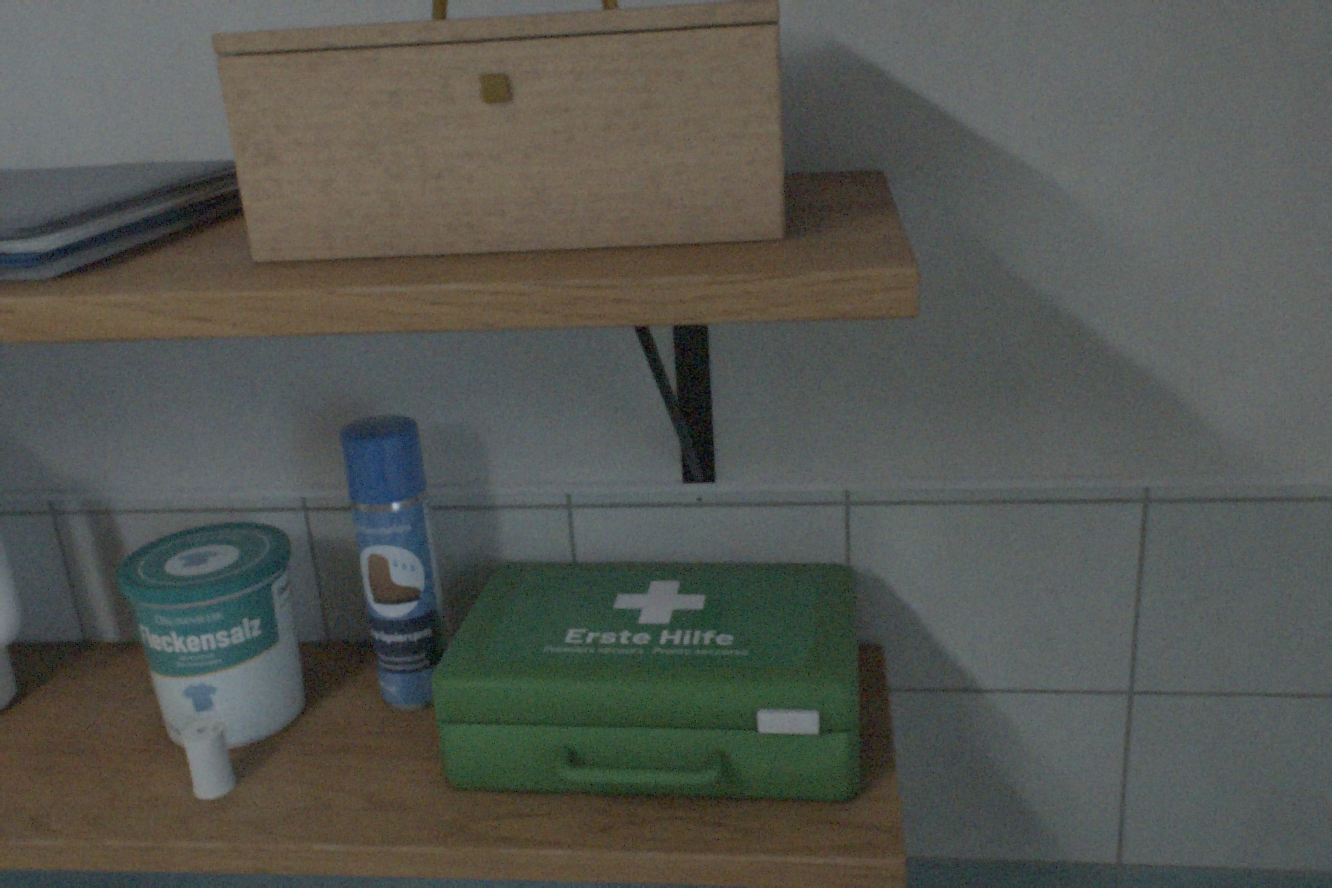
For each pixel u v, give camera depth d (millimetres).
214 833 724
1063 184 766
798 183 737
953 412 826
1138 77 740
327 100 563
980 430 828
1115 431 817
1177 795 902
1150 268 778
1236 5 720
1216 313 783
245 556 801
